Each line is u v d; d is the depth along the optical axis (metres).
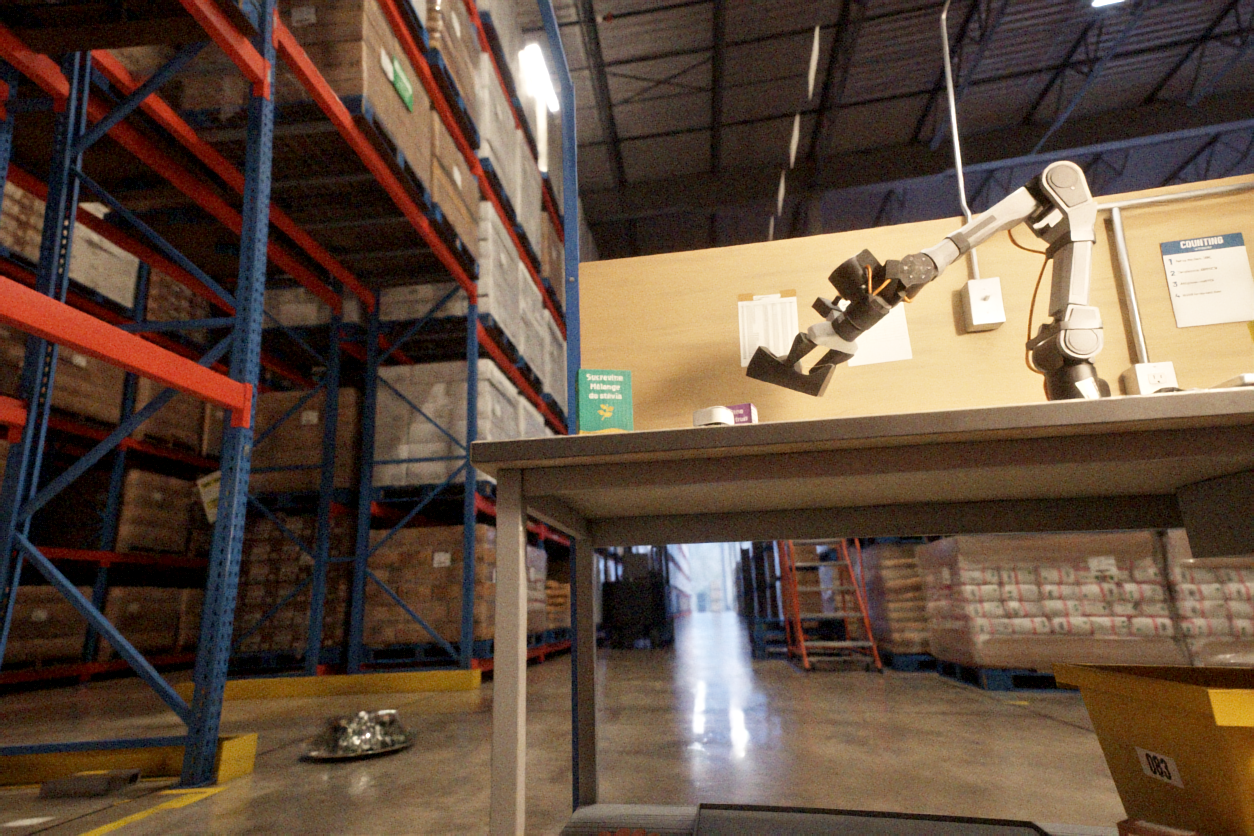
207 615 2.938
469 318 6.409
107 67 3.893
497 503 1.051
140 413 3.227
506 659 0.996
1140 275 1.676
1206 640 4.838
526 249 8.471
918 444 0.980
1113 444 0.945
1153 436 0.940
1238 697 0.975
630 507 1.508
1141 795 1.200
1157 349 1.634
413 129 5.154
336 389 6.489
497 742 0.973
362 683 5.671
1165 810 1.148
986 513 1.548
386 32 4.849
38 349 3.352
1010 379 1.667
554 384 9.411
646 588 10.290
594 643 1.623
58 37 3.448
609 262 1.900
